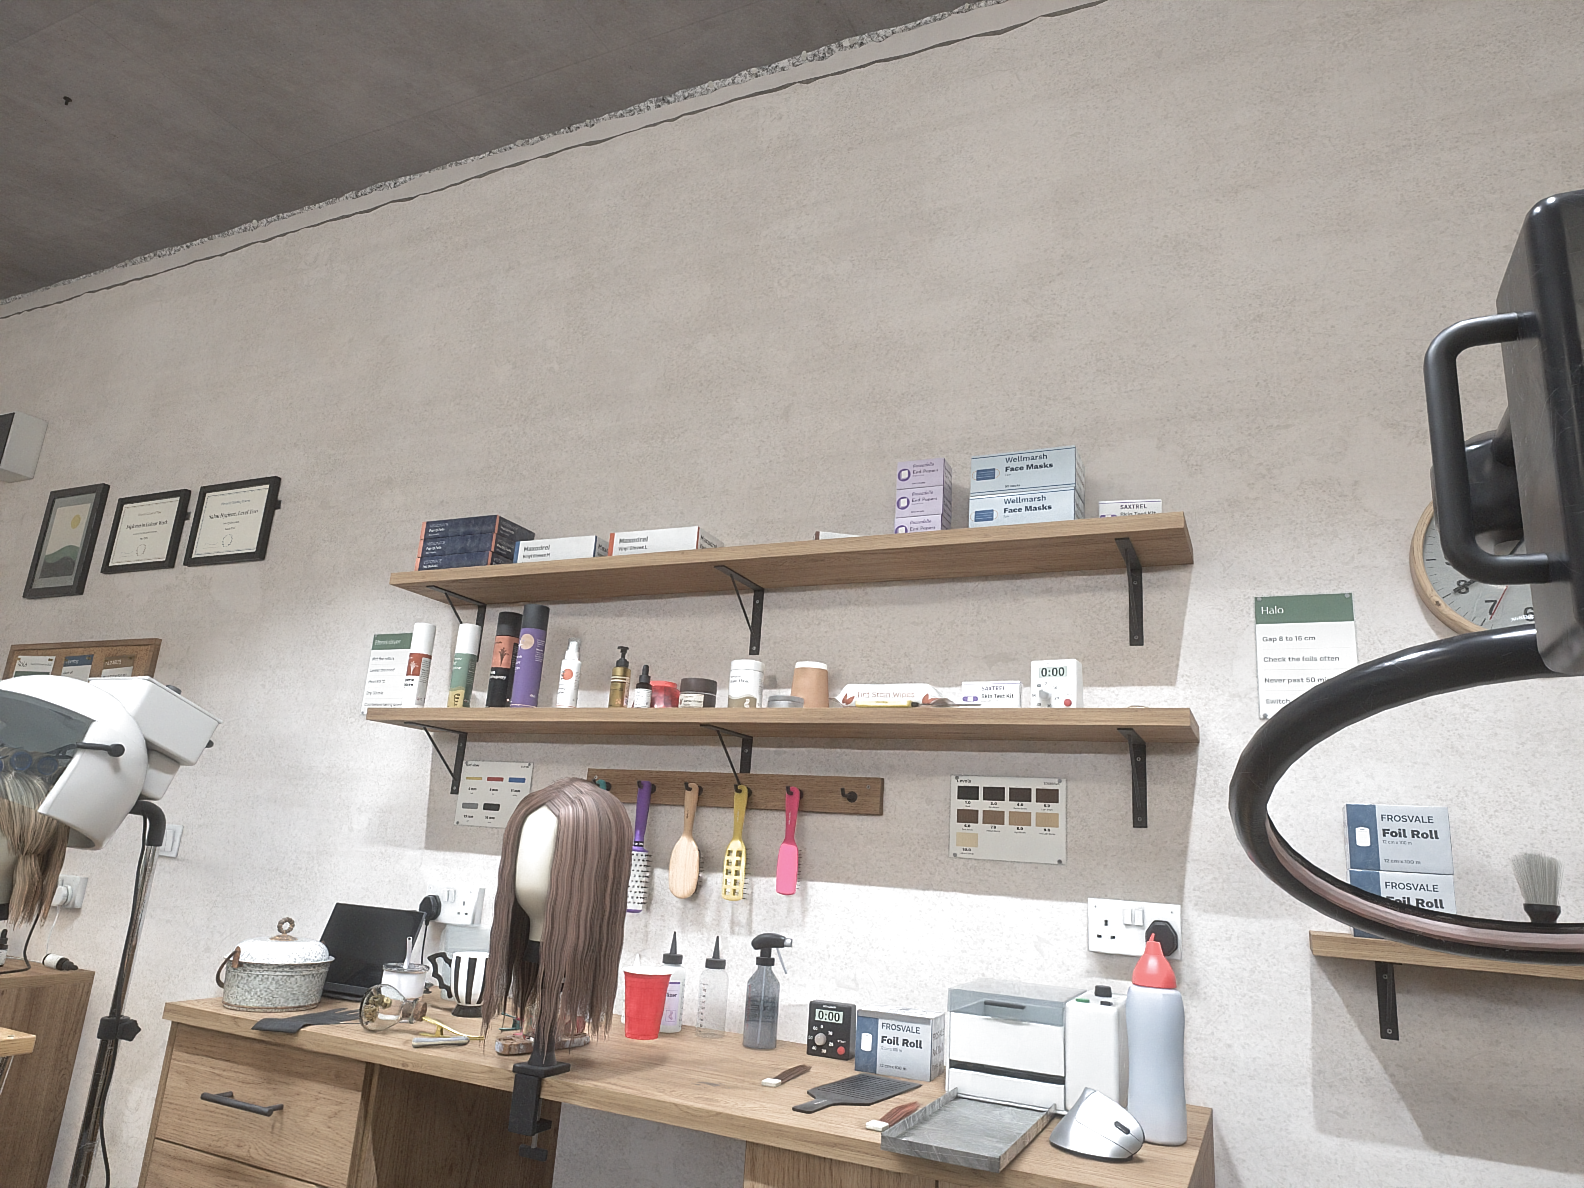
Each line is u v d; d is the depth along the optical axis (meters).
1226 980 1.614
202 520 3.066
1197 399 1.873
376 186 3.167
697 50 2.552
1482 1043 1.456
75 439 3.521
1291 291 1.850
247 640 2.853
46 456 3.575
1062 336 2.022
